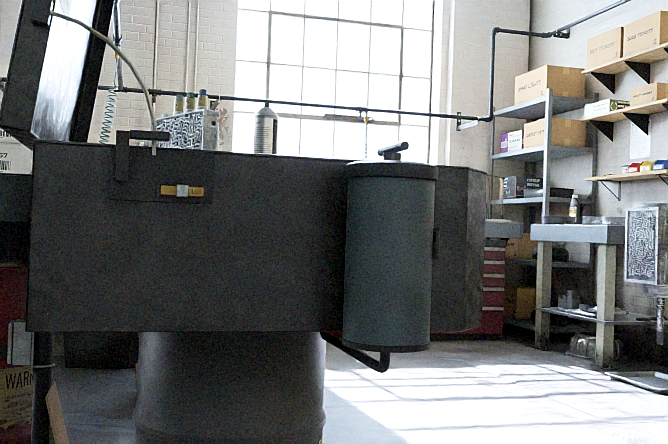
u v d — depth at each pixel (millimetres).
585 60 5917
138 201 924
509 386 3935
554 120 5681
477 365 4499
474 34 6543
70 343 3994
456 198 1039
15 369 1893
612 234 4537
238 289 957
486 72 6573
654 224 4013
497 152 6598
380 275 887
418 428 3019
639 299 5182
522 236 5679
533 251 5870
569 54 6139
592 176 5696
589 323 5683
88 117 1782
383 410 3303
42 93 1168
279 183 972
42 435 1739
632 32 5056
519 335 6000
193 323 941
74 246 903
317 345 1343
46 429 1745
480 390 3807
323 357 1377
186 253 939
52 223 897
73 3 1333
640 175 4919
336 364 4399
